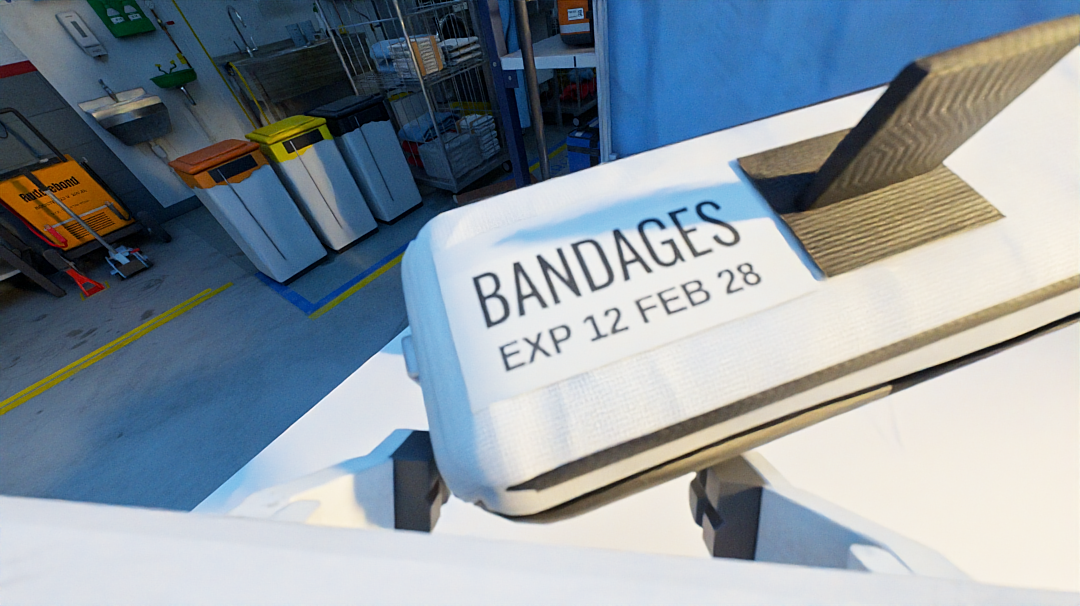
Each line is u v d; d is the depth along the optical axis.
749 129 0.089
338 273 2.152
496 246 0.076
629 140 0.877
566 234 0.076
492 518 0.359
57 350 2.044
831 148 0.082
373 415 0.470
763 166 0.080
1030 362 0.384
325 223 2.176
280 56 3.007
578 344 0.067
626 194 0.079
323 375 1.572
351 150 2.152
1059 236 0.072
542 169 0.674
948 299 0.068
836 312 0.067
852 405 0.084
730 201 0.077
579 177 0.084
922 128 0.061
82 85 2.686
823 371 0.067
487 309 0.070
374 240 2.374
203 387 1.638
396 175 2.395
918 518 0.306
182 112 3.114
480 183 2.753
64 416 1.648
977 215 0.073
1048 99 0.089
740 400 0.065
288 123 1.988
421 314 0.078
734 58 0.672
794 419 0.083
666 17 0.679
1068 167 0.080
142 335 2.014
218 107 3.273
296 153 1.949
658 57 0.725
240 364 1.710
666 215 0.076
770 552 0.074
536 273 0.073
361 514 0.076
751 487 0.075
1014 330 0.077
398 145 2.343
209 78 3.170
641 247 0.073
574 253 0.074
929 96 0.055
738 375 0.065
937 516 0.304
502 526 0.352
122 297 2.368
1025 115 0.087
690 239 0.074
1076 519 0.289
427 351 0.075
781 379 0.066
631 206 0.078
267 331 1.859
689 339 0.067
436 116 2.633
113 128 2.653
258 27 3.307
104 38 2.694
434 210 2.549
